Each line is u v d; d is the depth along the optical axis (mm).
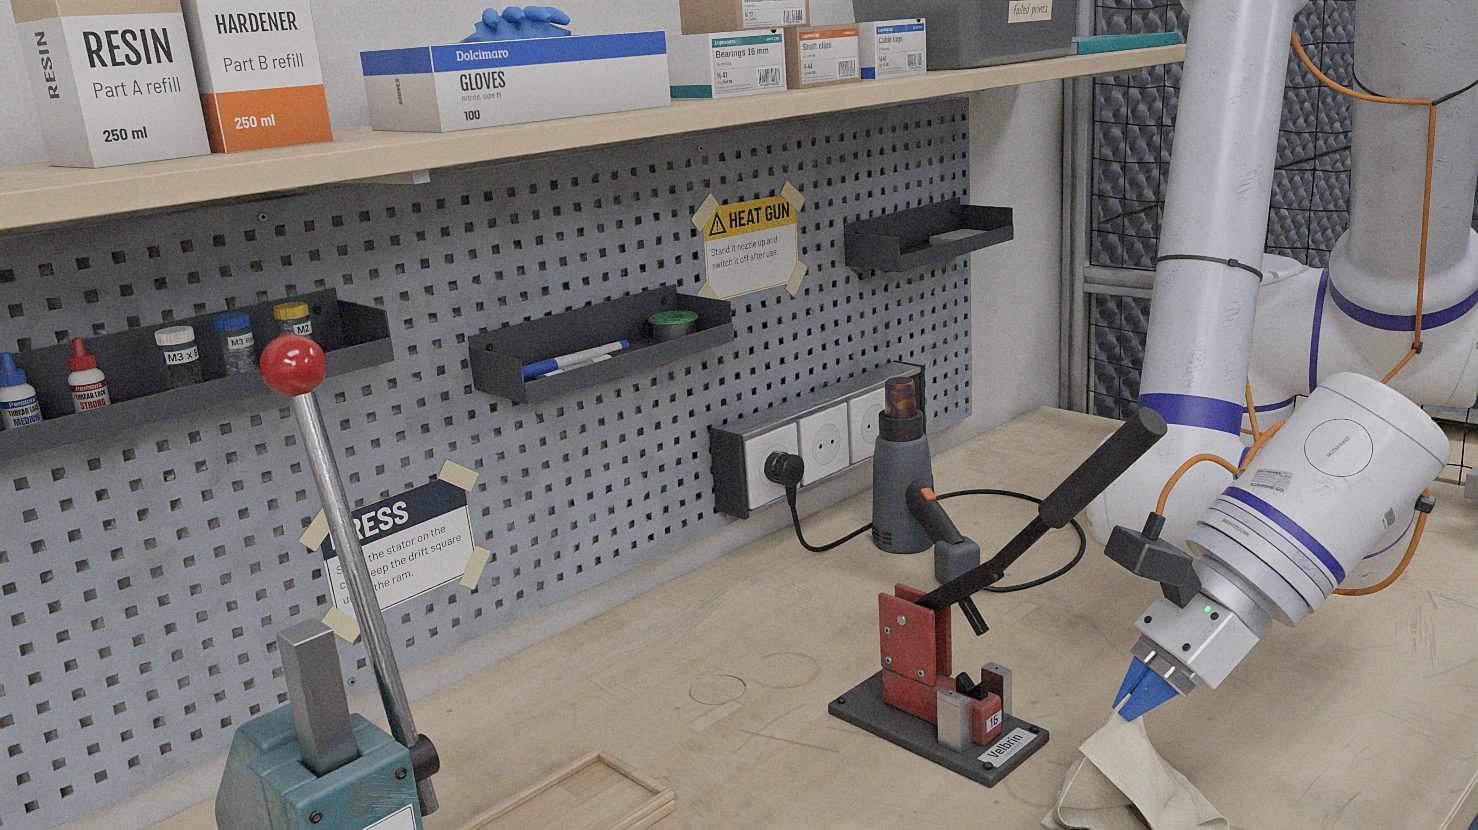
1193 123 1032
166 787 1013
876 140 1480
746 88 1056
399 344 1067
